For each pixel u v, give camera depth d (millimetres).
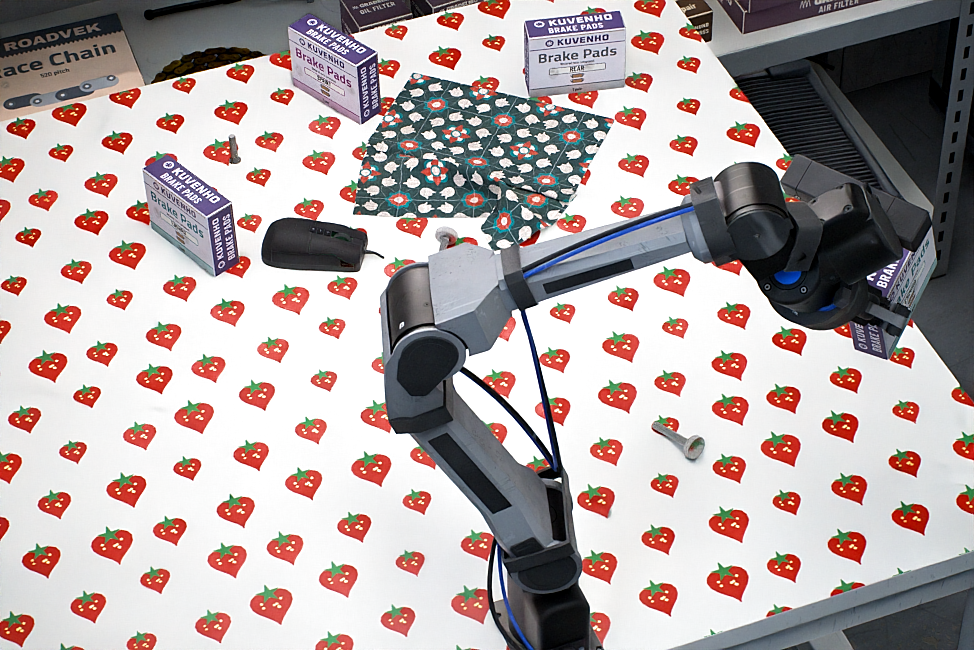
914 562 2257
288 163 2697
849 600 2245
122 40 3049
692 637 2200
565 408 2413
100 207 2652
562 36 2713
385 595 2246
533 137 2716
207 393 2442
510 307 1907
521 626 2178
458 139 2717
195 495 2343
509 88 2782
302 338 2495
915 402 2405
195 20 3286
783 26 3240
